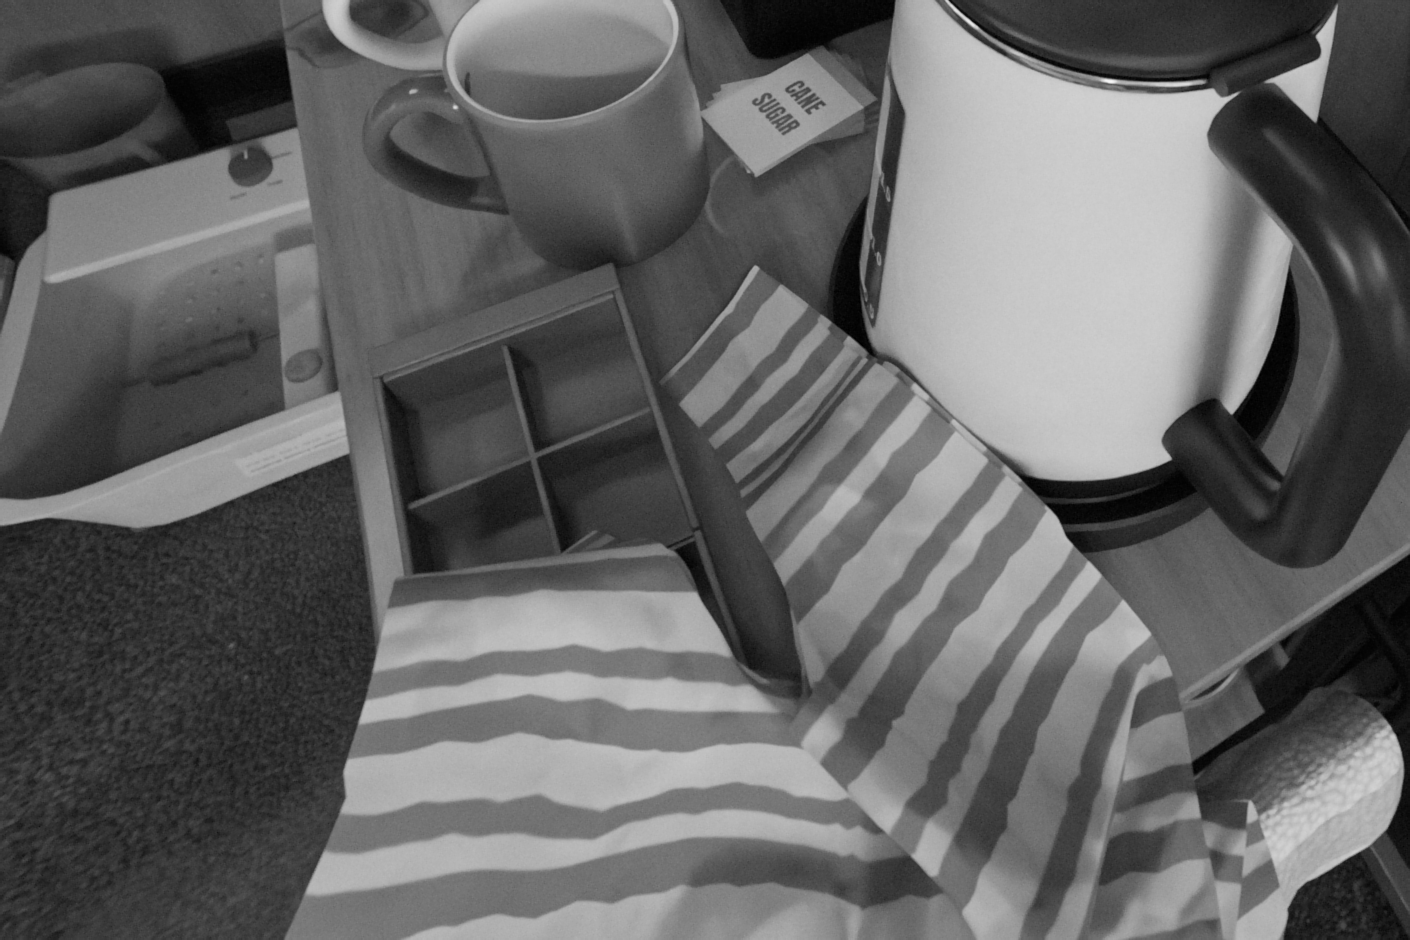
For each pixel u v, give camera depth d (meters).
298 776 0.974
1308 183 0.259
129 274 1.191
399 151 0.418
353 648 1.030
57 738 0.999
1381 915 0.972
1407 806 0.919
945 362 0.357
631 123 0.398
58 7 1.262
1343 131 0.531
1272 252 0.345
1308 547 0.312
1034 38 0.266
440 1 0.460
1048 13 0.269
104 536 1.086
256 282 1.228
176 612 1.046
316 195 0.459
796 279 0.457
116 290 1.177
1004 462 0.376
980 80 0.282
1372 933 0.963
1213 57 0.267
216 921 0.930
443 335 0.395
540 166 0.395
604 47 0.462
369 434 0.395
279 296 1.192
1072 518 0.382
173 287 1.215
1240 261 0.329
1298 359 0.455
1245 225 0.318
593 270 0.419
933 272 0.337
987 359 0.344
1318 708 0.418
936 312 0.346
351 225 0.451
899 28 0.314
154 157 1.361
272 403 1.138
